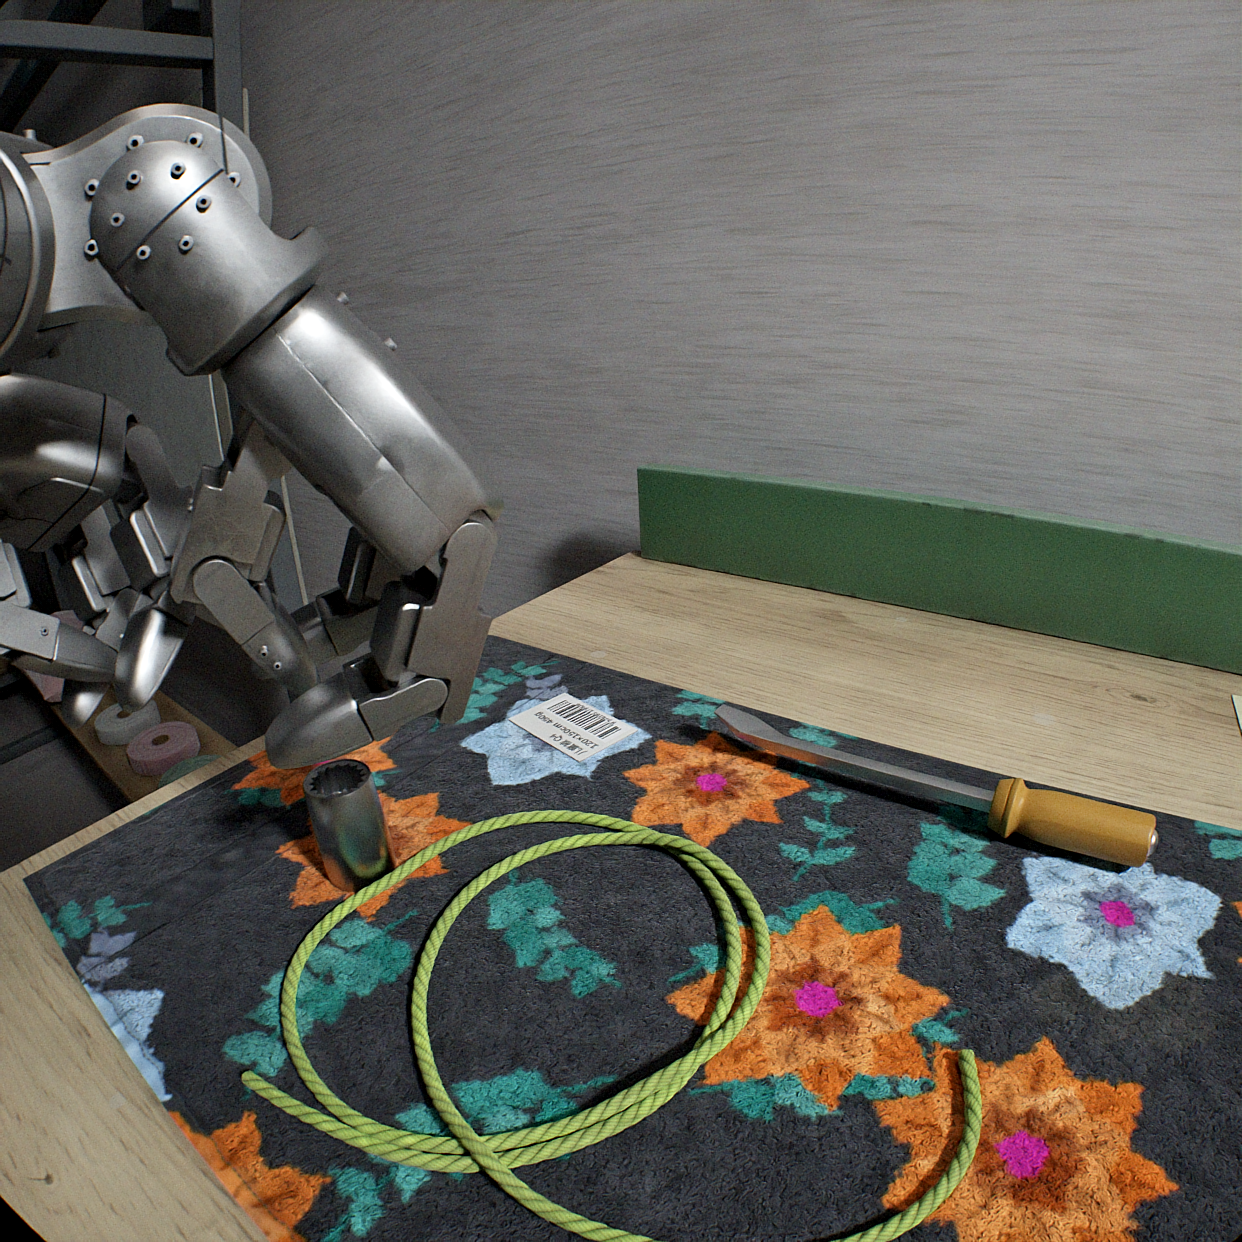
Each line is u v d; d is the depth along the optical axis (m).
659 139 0.593
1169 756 0.342
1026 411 0.506
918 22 0.441
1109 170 0.411
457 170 0.728
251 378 0.179
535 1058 0.218
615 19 0.569
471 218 0.739
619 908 0.282
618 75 0.590
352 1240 0.156
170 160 0.145
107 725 1.389
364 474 0.189
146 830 0.324
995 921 0.257
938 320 0.521
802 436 0.618
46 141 1.432
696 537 0.627
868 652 0.479
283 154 0.885
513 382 0.780
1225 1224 0.137
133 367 1.063
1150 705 0.390
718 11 0.519
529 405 0.778
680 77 0.560
